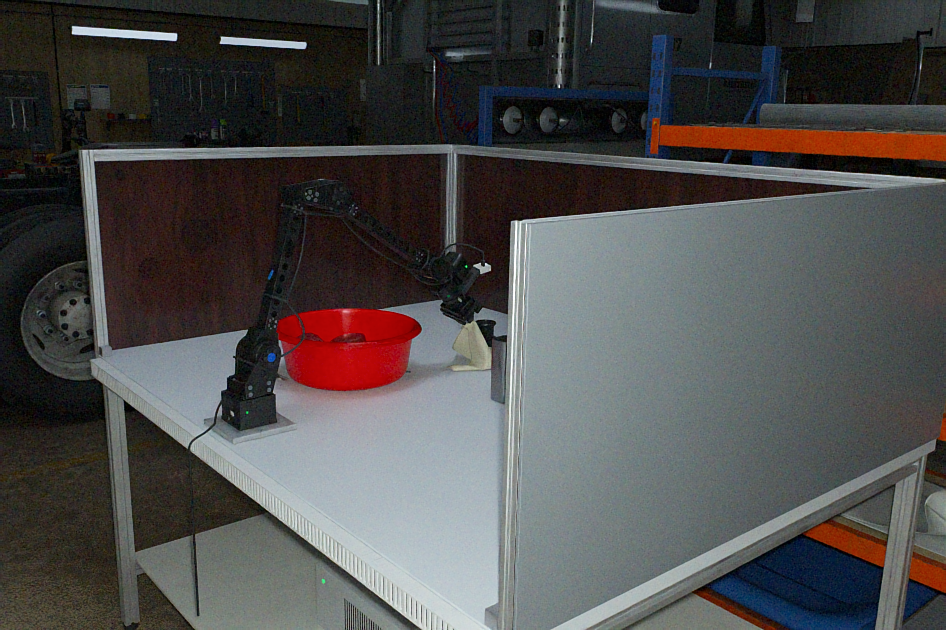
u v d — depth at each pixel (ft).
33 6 31.719
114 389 7.600
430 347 8.641
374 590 4.565
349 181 9.632
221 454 5.951
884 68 33.698
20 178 17.732
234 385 6.280
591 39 20.039
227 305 8.998
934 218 5.725
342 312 8.167
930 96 45.628
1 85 31.443
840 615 8.192
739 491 4.830
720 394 4.522
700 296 4.244
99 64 33.493
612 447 4.035
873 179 6.529
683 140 8.460
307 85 39.127
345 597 7.215
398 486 5.480
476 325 8.028
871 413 5.693
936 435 6.454
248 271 9.073
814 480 5.369
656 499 4.339
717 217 4.208
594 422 3.917
